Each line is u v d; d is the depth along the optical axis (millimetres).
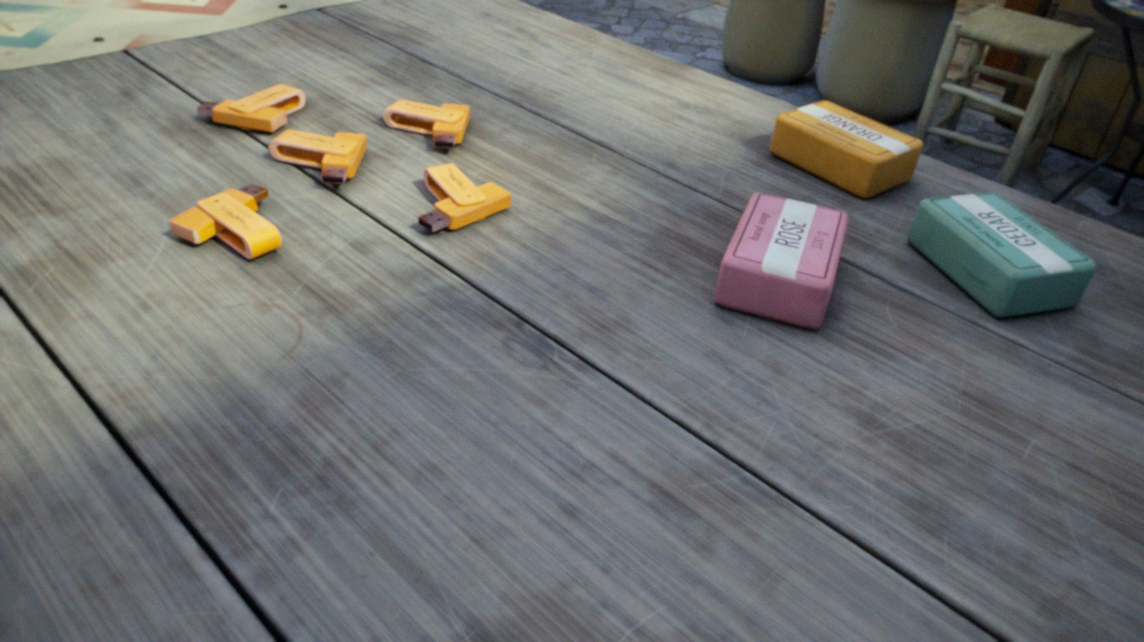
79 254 417
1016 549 308
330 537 292
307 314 391
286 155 507
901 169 527
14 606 262
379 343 378
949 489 330
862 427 355
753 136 586
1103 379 394
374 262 429
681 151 559
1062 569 302
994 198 471
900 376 384
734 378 375
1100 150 2496
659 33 3221
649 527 305
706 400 362
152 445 320
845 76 2591
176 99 569
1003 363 398
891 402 369
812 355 392
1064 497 331
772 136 558
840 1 2573
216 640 258
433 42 692
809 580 291
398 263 430
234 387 348
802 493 323
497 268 432
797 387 373
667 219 485
